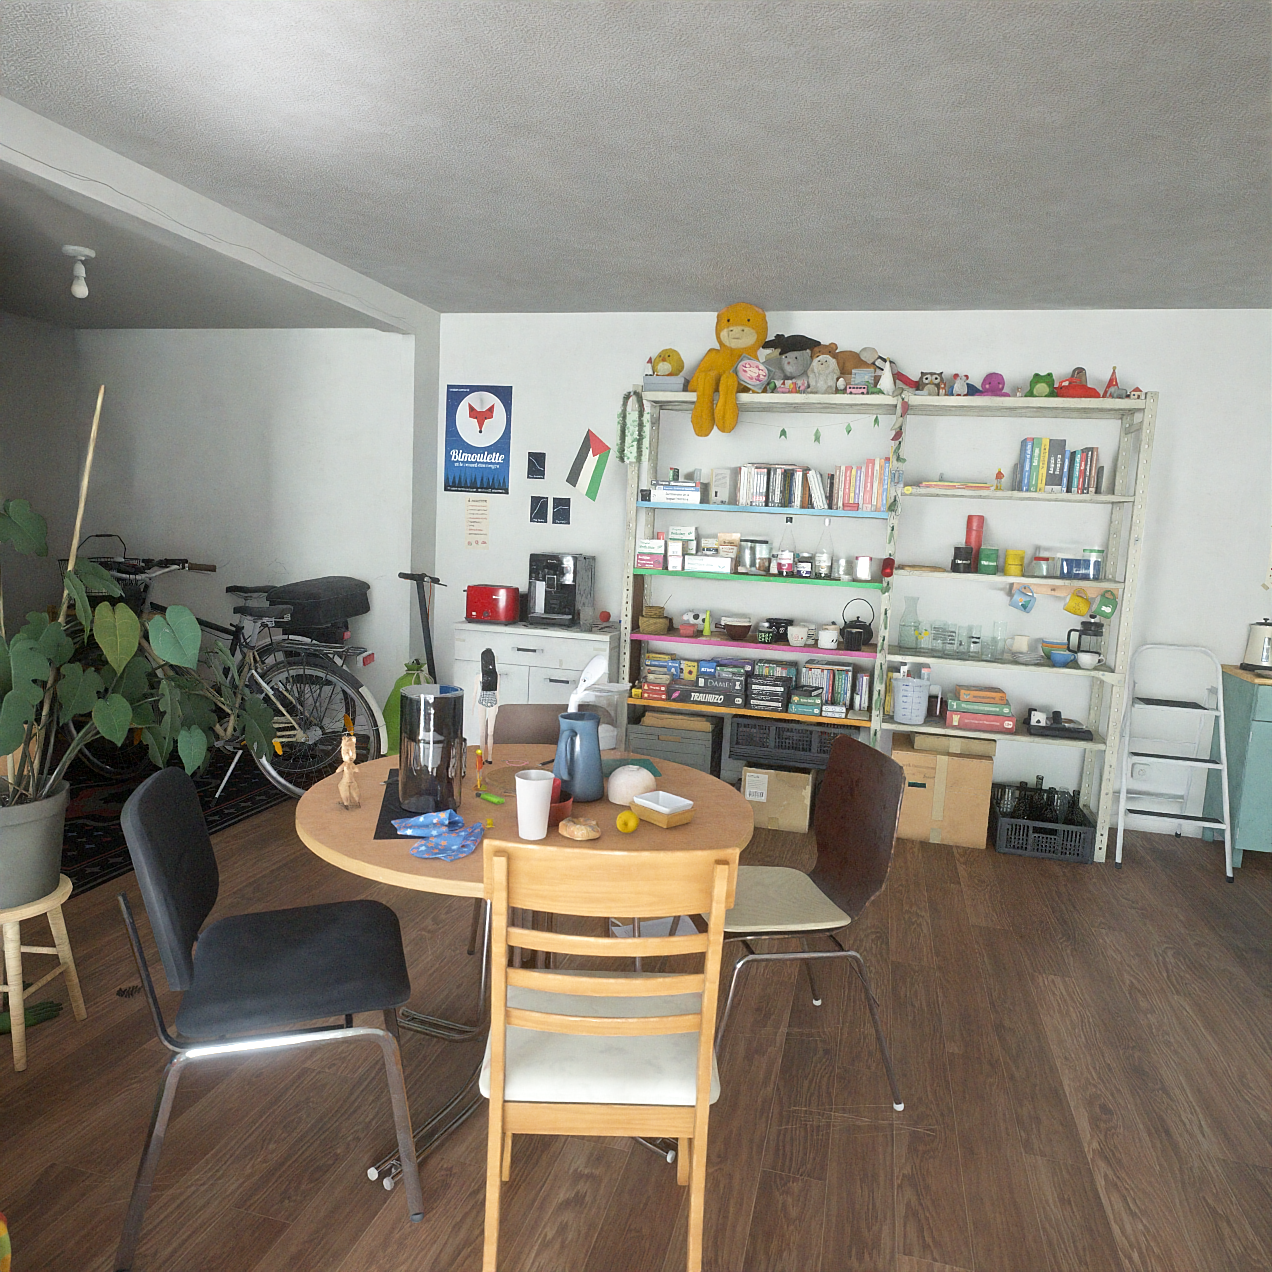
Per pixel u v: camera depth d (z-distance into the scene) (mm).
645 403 4984
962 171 2809
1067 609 4172
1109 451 4454
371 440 5089
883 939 3231
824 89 2328
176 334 5319
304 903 3290
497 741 2828
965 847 4226
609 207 3293
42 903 2282
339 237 3828
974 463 4609
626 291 4499
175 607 2645
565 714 2265
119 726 2336
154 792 1863
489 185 3131
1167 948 3272
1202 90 2237
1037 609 4611
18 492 5218
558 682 4430
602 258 3946
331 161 2983
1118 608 4519
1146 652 4510
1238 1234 1924
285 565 5308
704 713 5092
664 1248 1812
